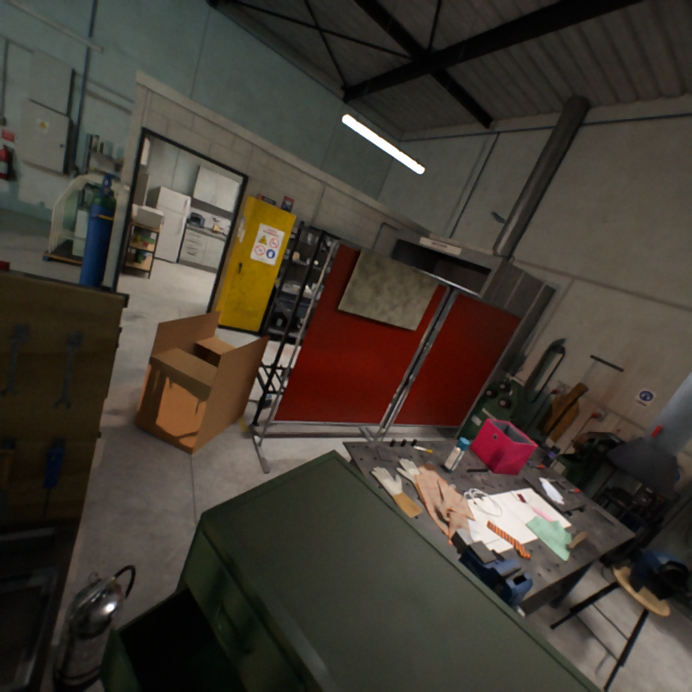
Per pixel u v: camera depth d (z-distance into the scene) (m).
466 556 1.316
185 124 3.992
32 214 6.127
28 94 5.472
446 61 4.860
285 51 6.809
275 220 4.479
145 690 0.677
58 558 0.848
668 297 3.789
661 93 4.153
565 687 0.687
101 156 5.936
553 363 4.683
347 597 0.680
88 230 4.130
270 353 4.723
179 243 6.902
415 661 0.619
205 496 2.181
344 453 3.223
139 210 5.108
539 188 5.085
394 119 8.201
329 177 5.049
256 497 0.820
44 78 5.406
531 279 4.446
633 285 4.078
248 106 6.928
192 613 0.827
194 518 2.011
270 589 0.632
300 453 2.962
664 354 3.733
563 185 5.005
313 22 5.685
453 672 0.628
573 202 4.841
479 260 4.198
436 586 0.788
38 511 0.869
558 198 5.034
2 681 0.636
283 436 3.091
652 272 3.948
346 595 0.683
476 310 3.359
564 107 5.131
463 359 3.630
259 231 4.445
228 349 2.913
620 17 3.396
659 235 3.954
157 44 5.910
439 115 7.084
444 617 0.724
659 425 1.619
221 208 7.524
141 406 2.452
